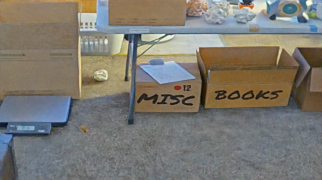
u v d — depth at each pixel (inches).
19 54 120.08
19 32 116.41
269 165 105.70
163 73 122.74
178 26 102.61
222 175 101.90
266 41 168.93
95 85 136.11
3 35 116.57
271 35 174.04
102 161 104.99
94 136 113.38
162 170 102.98
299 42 169.08
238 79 122.00
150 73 122.52
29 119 115.71
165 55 155.77
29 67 122.30
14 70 122.39
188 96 121.54
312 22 107.28
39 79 124.42
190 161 105.93
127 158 106.18
